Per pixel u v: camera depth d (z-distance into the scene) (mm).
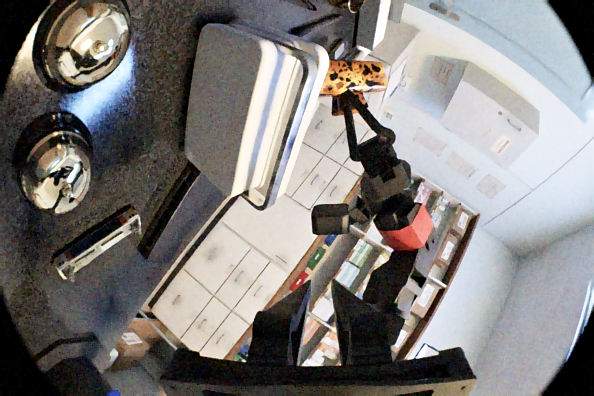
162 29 190
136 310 385
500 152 1563
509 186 2014
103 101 182
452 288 2504
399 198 330
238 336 2018
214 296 2280
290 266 2241
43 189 129
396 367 107
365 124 1833
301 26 359
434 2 1178
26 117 119
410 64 1788
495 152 1598
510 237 2468
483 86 1365
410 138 2505
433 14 1251
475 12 1057
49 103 134
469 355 2182
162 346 2361
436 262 2522
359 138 2701
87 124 179
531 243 2252
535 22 814
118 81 185
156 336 2240
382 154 287
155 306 2112
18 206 139
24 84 105
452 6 1122
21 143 120
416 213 318
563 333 1155
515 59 1089
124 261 309
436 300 2325
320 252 2528
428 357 112
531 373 1229
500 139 1487
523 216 2110
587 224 1452
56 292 210
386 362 111
